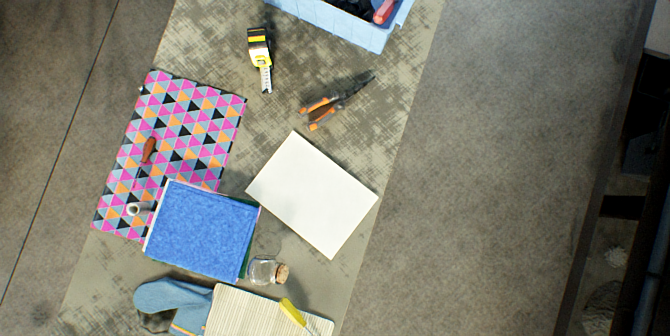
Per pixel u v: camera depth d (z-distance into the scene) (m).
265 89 0.895
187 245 0.846
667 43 1.746
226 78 0.913
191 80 0.914
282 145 0.893
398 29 0.913
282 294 0.865
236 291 0.863
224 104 0.905
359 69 0.907
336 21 0.836
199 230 0.849
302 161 0.888
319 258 0.870
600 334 2.681
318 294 0.863
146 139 0.901
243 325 0.856
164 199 0.857
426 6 0.917
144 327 0.863
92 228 0.889
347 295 0.862
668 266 1.762
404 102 0.897
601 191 1.674
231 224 0.848
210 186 0.889
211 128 0.901
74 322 0.871
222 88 0.911
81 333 0.868
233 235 0.846
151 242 0.849
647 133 2.630
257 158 0.894
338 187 0.881
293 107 0.903
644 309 1.736
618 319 1.963
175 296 0.860
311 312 0.860
